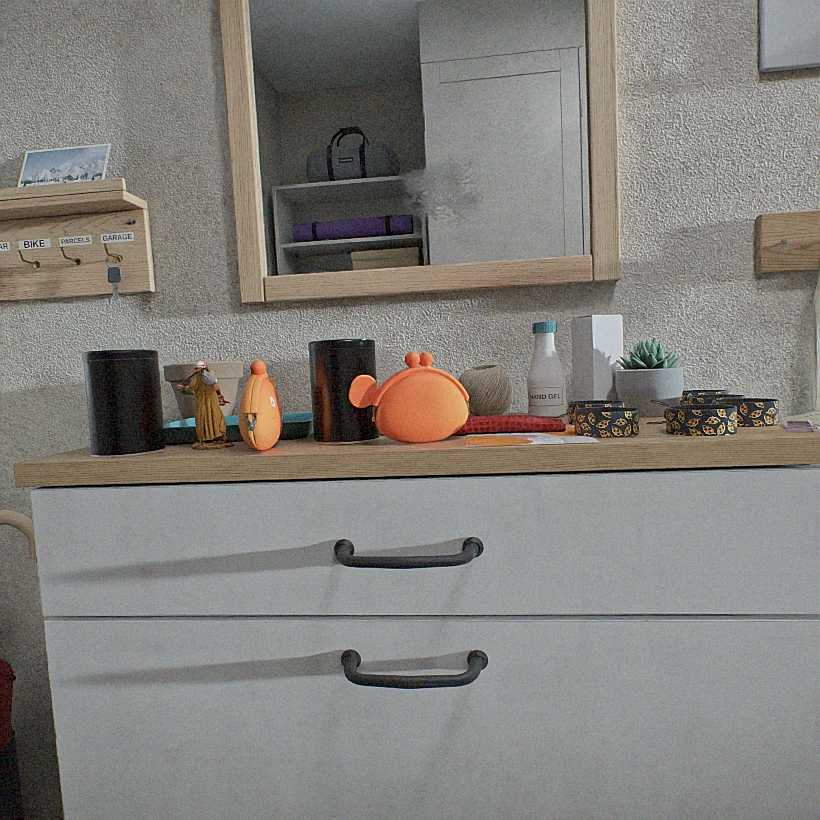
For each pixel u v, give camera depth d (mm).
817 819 566
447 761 600
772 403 618
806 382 875
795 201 855
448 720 596
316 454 584
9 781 916
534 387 810
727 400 677
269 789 624
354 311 937
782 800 568
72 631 632
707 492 549
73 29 944
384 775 609
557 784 590
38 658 1052
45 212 937
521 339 913
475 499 573
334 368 634
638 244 883
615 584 566
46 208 915
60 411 1005
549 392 802
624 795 584
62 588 629
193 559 610
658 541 558
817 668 553
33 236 966
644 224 879
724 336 882
